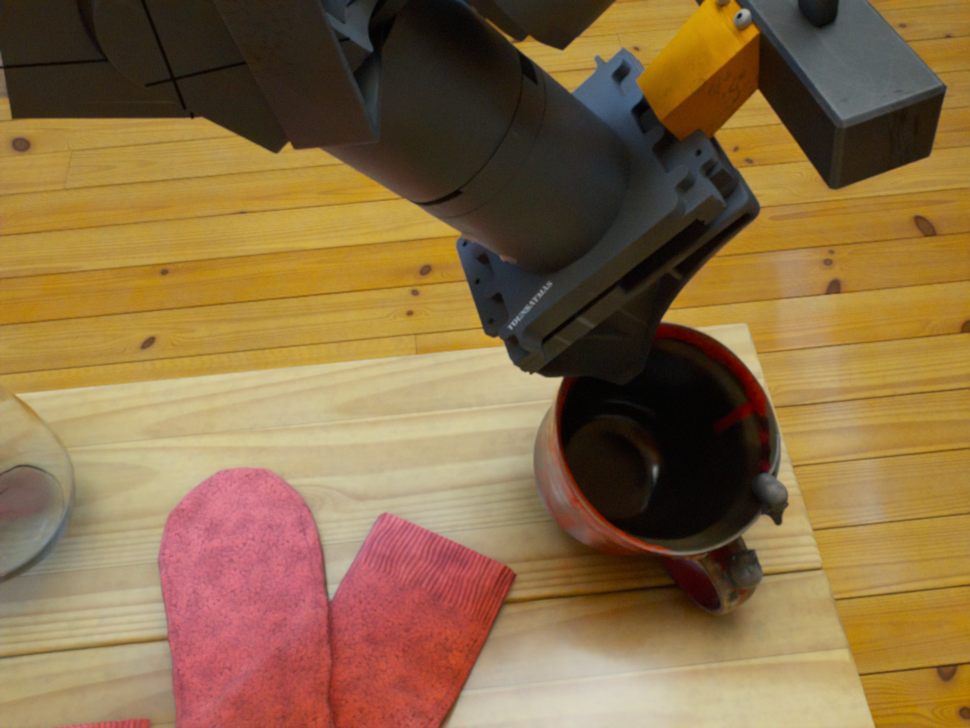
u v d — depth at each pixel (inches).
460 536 17.85
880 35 9.84
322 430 19.21
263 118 8.36
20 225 61.14
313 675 15.61
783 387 52.81
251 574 17.17
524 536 17.81
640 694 16.16
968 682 43.71
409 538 17.51
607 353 14.73
